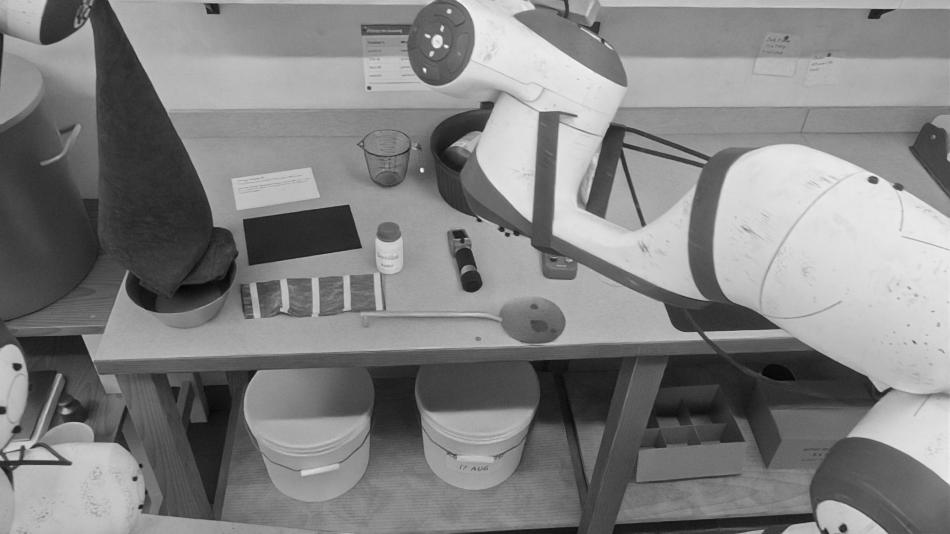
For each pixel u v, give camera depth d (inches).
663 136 65.84
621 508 69.98
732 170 19.36
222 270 46.99
